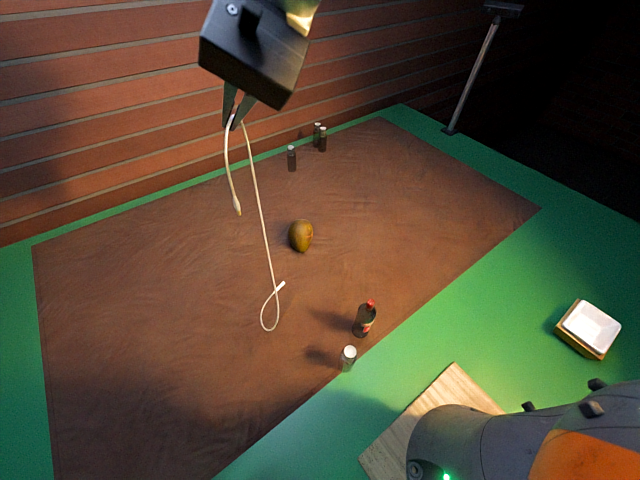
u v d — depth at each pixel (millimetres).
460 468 380
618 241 861
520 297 729
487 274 773
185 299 706
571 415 243
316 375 597
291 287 734
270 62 185
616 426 200
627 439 185
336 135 1230
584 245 848
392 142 1202
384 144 1190
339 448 518
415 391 581
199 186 990
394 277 760
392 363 617
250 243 827
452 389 577
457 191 999
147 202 932
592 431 209
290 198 958
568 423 236
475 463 359
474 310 702
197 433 527
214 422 539
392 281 751
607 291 746
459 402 562
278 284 739
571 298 730
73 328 652
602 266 798
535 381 598
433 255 811
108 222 870
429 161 1116
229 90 304
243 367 604
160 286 728
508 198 980
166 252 799
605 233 882
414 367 612
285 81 190
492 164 1113
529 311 704
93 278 740
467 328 672
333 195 972
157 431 528
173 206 922
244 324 666
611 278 773
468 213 927
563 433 230
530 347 645
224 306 695
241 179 1019
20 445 511
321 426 539
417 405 557
